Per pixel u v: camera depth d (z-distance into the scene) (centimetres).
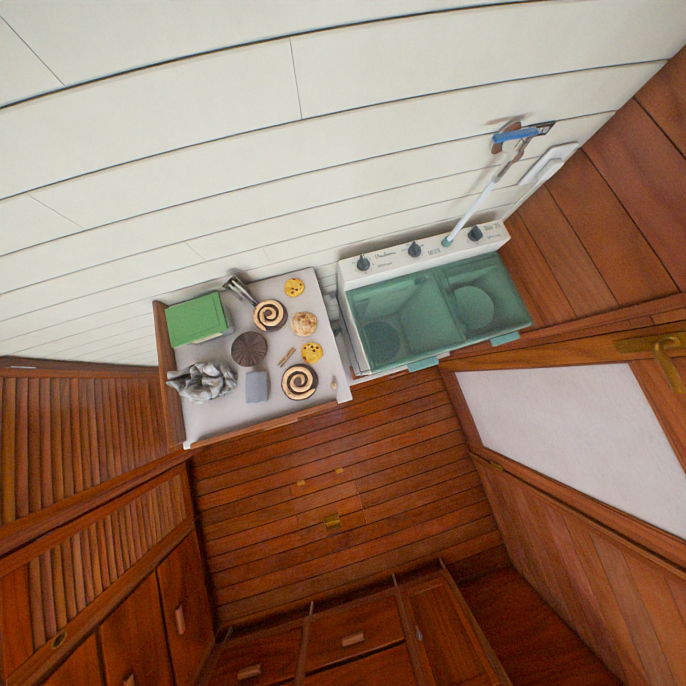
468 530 119.0
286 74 21.3
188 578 96.6
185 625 87.7
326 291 78.0
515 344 73.1
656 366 41.2
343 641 84.8
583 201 45.0
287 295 56.6
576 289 51.3
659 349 37.2
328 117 26.2
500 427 95.6
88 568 64.7
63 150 21.3
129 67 17.6
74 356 67.7
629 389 47.0
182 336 46.6
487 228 55.0
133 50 16.8
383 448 128.7
